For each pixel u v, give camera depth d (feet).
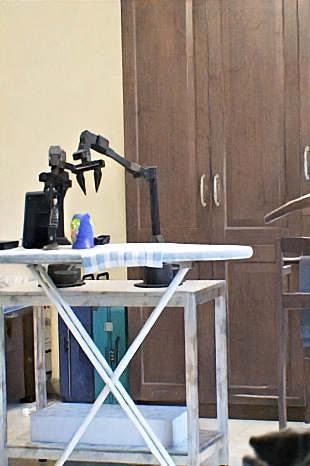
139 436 19.777
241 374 24.181
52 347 27.782
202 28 24.133
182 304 19.174
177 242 24.485
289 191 23.715
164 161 24.504
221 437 20.397
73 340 25.700
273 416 24.201
